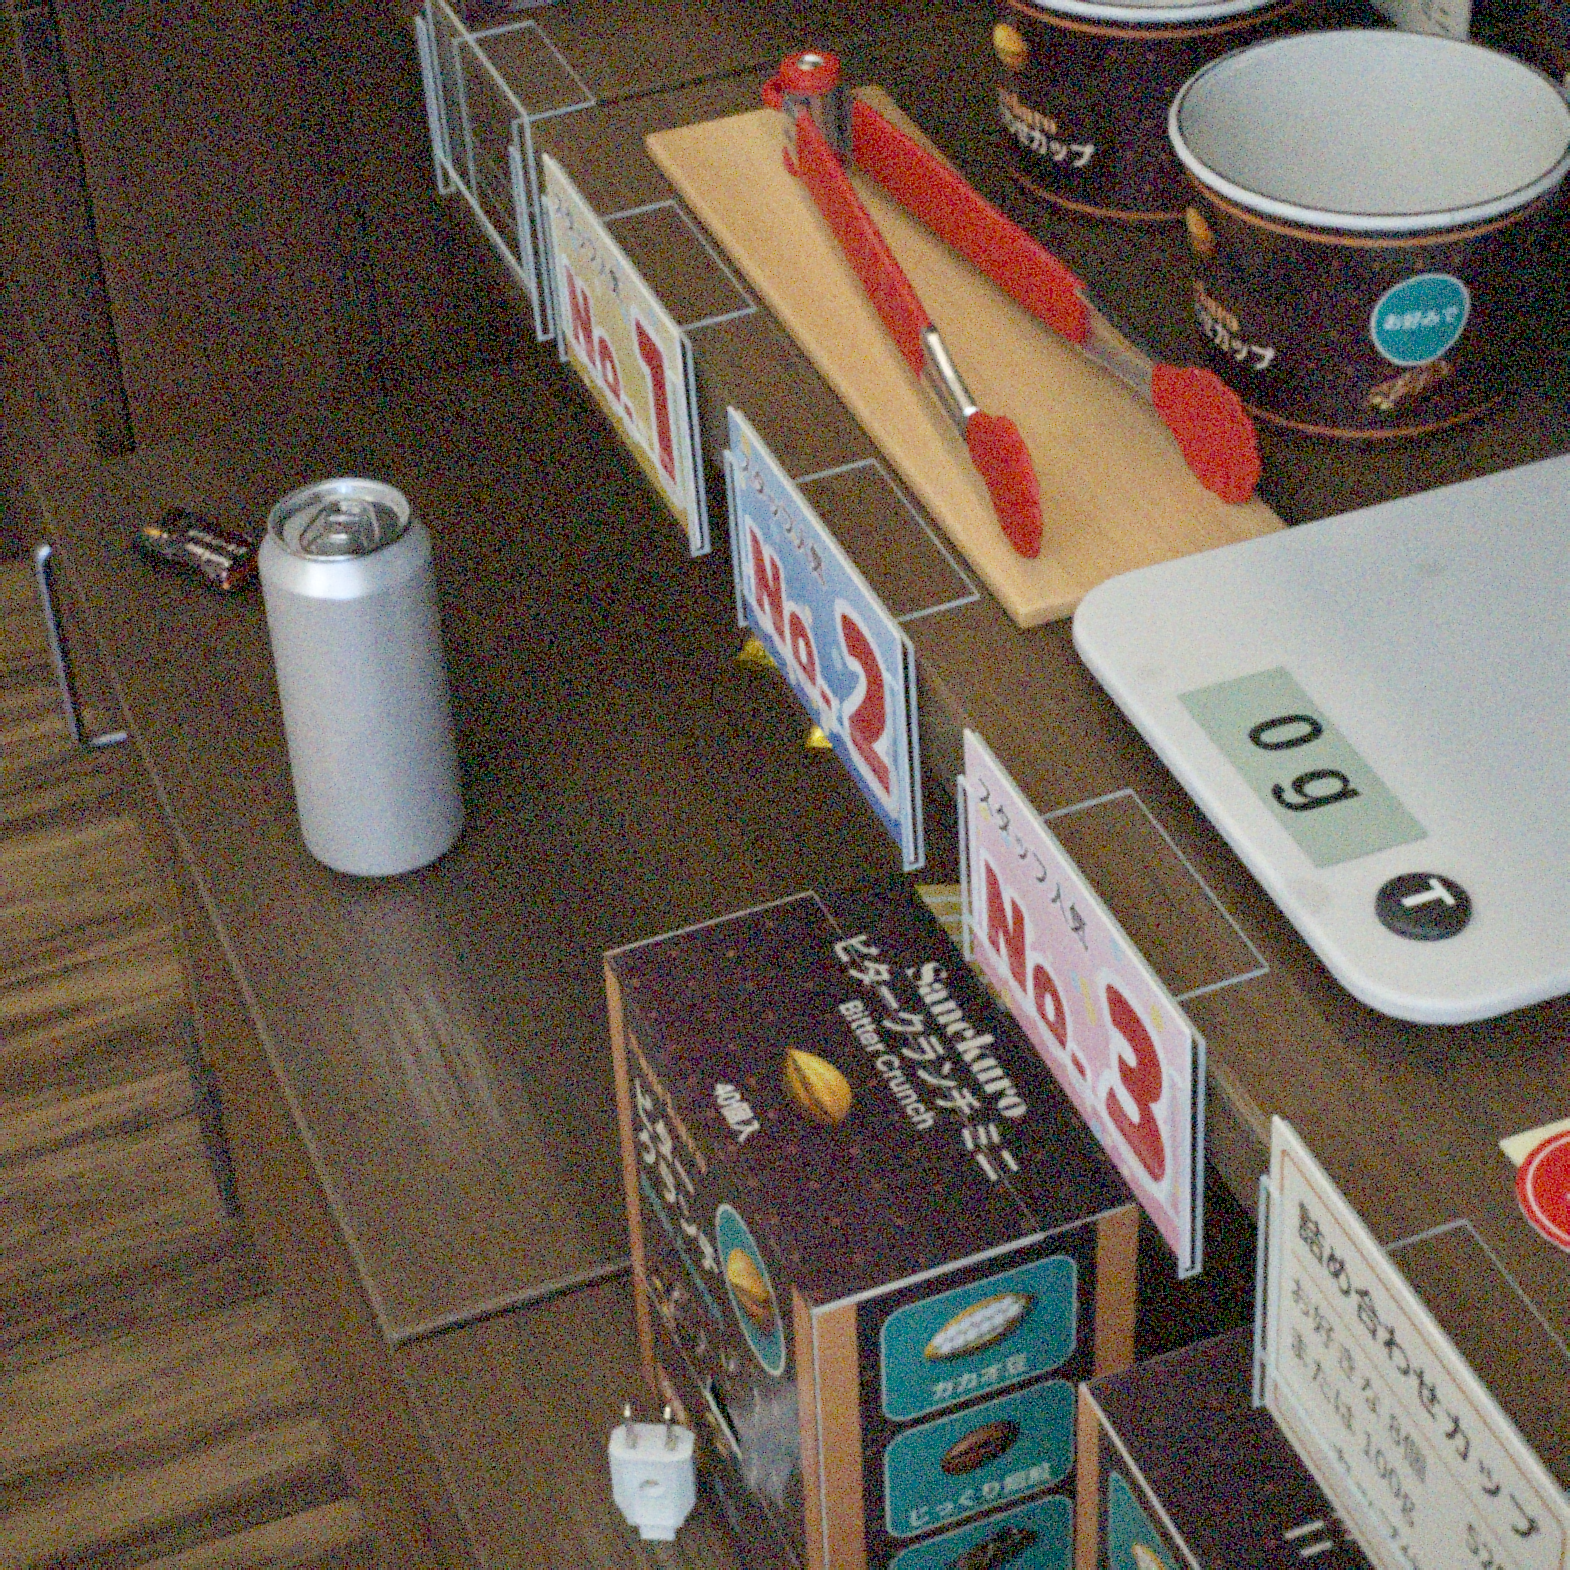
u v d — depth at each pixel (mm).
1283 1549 887
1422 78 834
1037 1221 981
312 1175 1297
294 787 1458
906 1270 969
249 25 1632
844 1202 990
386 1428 1524
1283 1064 651
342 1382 1643
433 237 1734
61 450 1891
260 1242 1843
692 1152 1038
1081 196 891
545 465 1642
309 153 1682
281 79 1654
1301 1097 644
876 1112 1018
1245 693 710
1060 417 816
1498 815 677
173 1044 2022
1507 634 723
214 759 1475
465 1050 1327
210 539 1572
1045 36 865
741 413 817
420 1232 1253
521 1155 1282
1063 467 800
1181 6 846
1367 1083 646
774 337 861
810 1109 1020
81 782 2218
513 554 1585
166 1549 1731
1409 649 720
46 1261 1889
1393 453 810
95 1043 2025
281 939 1382
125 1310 1859
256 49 1641
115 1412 1803
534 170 942
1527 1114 638
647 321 862
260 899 1402
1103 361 817
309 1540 1732
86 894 2131
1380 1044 654
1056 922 694
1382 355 791
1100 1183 992
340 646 1328
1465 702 705
